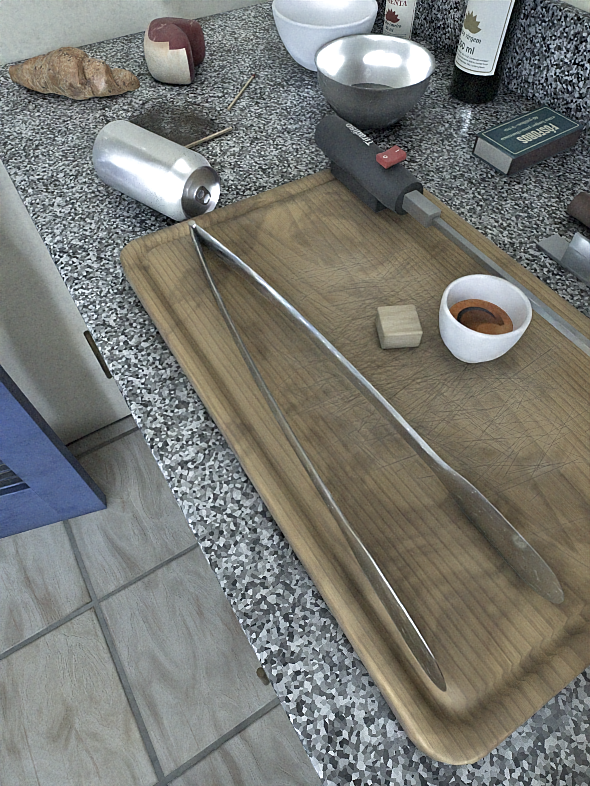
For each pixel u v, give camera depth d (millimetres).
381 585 283
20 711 1029
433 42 744
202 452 371
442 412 362
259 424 357
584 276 466
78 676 1064
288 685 288
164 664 1077
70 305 1066
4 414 879
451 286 367
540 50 615
